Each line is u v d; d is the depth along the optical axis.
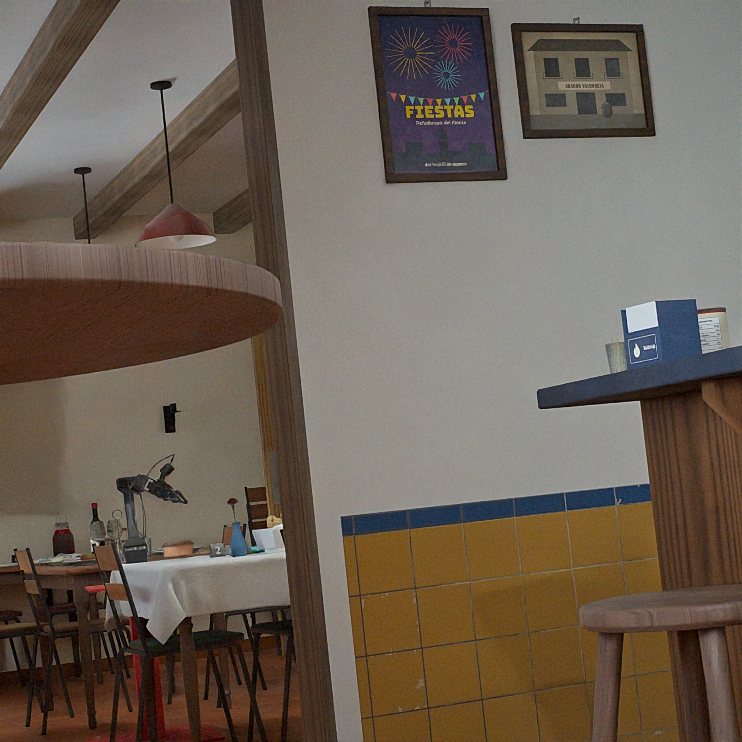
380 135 4.275
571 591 4.330
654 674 4.393
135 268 0.954
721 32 4.699
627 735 4.344
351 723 4.074
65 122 8.298
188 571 5.916
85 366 1.382
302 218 4.171
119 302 1.007
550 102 4.461
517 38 4.435
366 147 4.257
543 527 4.321
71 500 10.638
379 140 4.273
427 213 4.300
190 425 10.979
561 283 4.422
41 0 6.359
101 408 10.774
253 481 11.096
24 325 1.069
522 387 4.346
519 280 4.377
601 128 4.511
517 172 4.410
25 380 1.451
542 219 4.422
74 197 10.194
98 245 0.937
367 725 4.085
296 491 4.111
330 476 4.124
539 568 4.304
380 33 4.298
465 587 4.221
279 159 4.166
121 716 8.023
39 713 8.540
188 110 8.170
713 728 2.154
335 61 4.251
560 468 4.361
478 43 4.400
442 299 4.289
